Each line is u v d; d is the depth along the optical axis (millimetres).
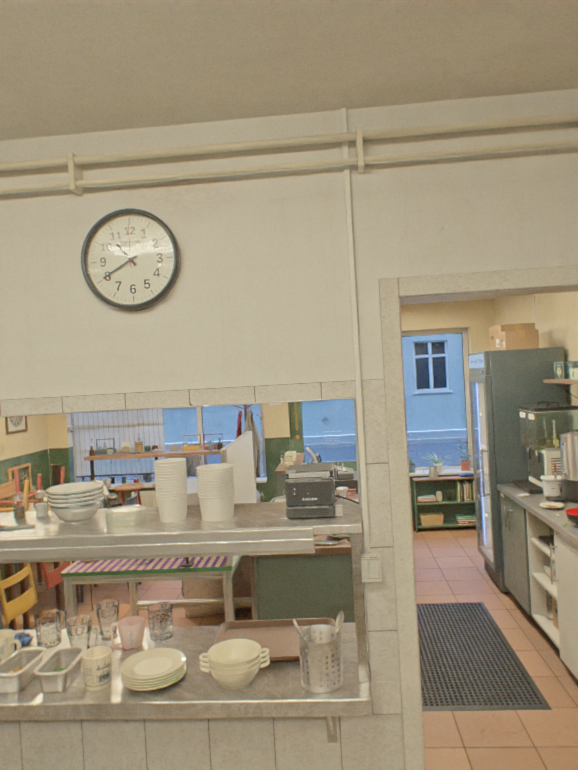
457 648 3858
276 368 1784
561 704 3170
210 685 1703
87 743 1844
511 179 1723
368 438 1762
